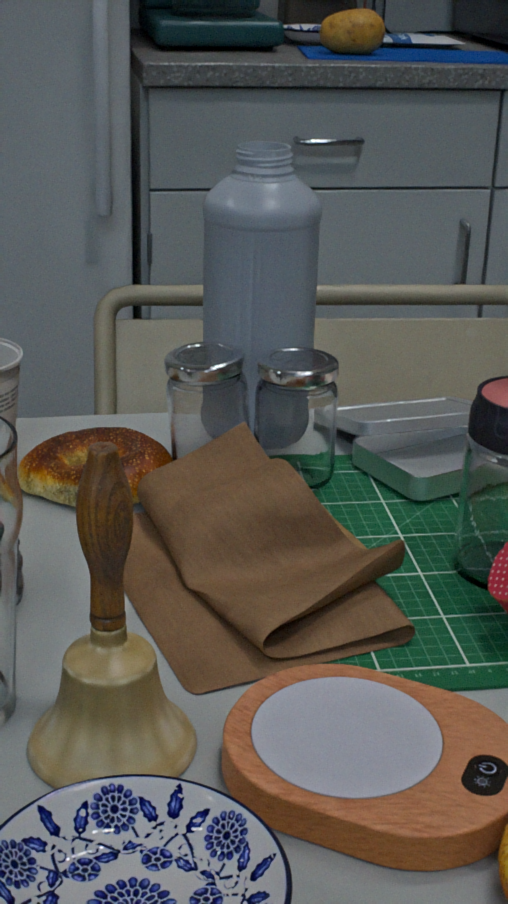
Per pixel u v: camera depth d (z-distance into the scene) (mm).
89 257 1827
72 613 696
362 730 569
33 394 1901
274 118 1854
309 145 1846
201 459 807
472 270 2012
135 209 2009
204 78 1793
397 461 895
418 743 561
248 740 560
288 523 732
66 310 1855
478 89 1896
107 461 520
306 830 526
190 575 720
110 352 1186
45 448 849
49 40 1689
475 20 2205
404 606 709
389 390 1215
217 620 685
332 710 582
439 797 528
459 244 1989
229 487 754
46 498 824
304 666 615
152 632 677
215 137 1852
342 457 901
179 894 484
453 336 1228
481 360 1228
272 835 492
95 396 1185
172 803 518
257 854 490
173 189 1894
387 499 838
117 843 509
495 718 580
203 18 1930
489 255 2006
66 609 700
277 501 734
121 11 1689
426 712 583
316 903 495
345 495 842
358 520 808
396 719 577
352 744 559
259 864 486
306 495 733
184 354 833
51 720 572
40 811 505
